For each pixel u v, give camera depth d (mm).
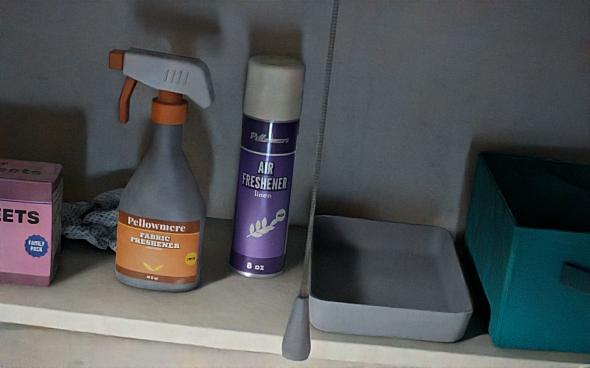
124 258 1078
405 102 1234
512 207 1220
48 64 1235
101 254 1153
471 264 1179
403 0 1198
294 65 1078
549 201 1218
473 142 1246
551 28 1200
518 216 1223
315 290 1112
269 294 1103
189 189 1058
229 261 1156
